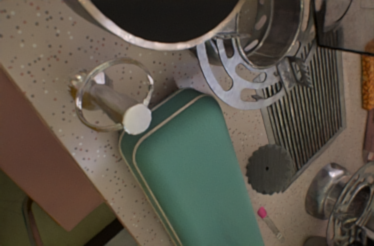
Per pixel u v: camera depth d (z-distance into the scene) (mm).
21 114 511
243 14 330
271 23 315
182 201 282
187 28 147
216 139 282
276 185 374
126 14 129
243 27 335
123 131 272
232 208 328
